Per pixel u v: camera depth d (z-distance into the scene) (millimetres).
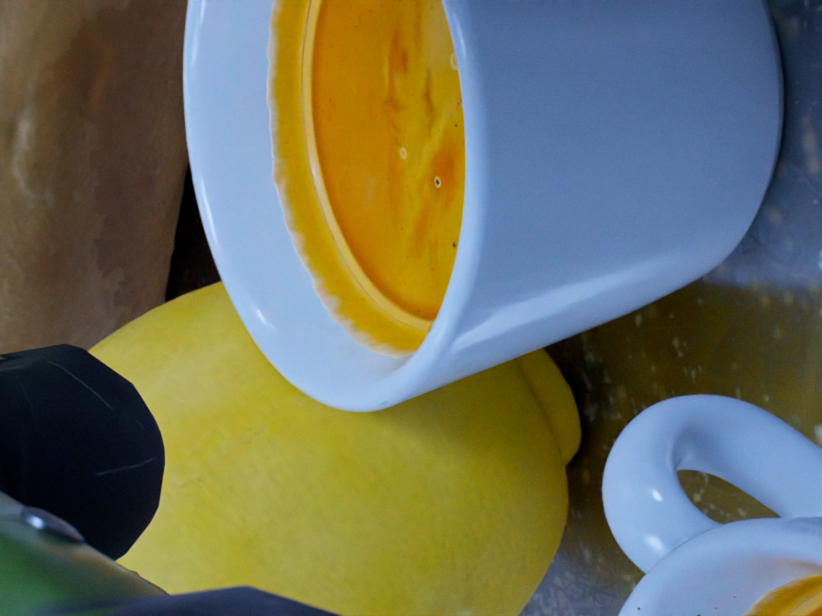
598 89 212
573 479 282
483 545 252
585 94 211
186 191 372
